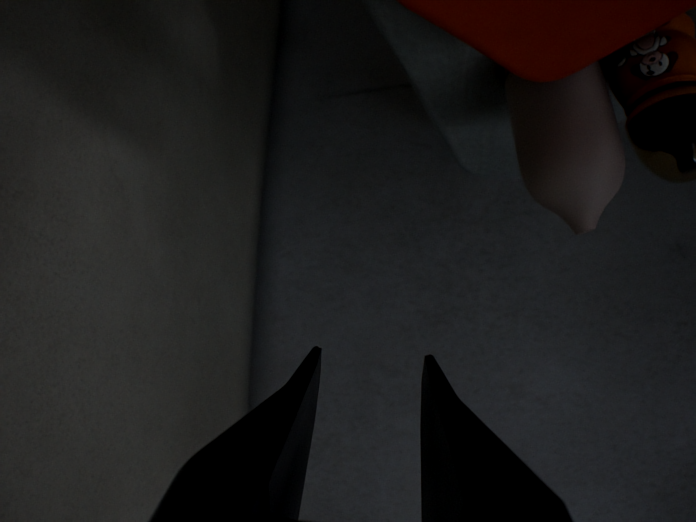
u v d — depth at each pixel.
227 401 0.652
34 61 0.347
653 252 0.661
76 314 0.385
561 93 0.353
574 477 0.585
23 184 0.336
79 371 0.381
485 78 0.443
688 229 0.659
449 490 0.106
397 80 0.870
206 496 0.089
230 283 0.694
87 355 0.393
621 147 0.345
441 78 0.446
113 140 0.447
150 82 0.513
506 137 0.546
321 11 0.982
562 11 0.263
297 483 0.131
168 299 0.530
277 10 0.983
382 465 0.648
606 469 0.579
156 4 0.524
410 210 0.773
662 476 0.559
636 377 0.609
